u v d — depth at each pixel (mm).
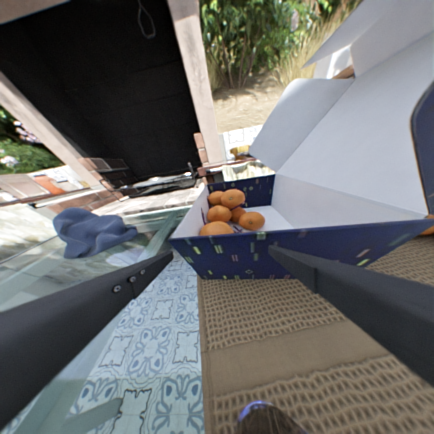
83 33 652
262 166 429
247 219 248
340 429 73
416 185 87
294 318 124
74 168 788
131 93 817
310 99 213
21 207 495
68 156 737
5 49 567
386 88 137
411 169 93
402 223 77
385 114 127
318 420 77
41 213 611
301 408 81
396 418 73
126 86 794
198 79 543
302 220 220
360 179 122
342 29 129
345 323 114
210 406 87
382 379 85
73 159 750
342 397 82
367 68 172
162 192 841
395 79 133
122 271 57
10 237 633
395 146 108
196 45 480
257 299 146
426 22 119
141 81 781
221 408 86
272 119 242
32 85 632
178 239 106
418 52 123
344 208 134
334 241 95
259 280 167
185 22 444
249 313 134
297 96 215
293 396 85
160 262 79
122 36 663
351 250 103
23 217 534
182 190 831
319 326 115
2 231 591
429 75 107
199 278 186
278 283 159
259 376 95
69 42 669
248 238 98
